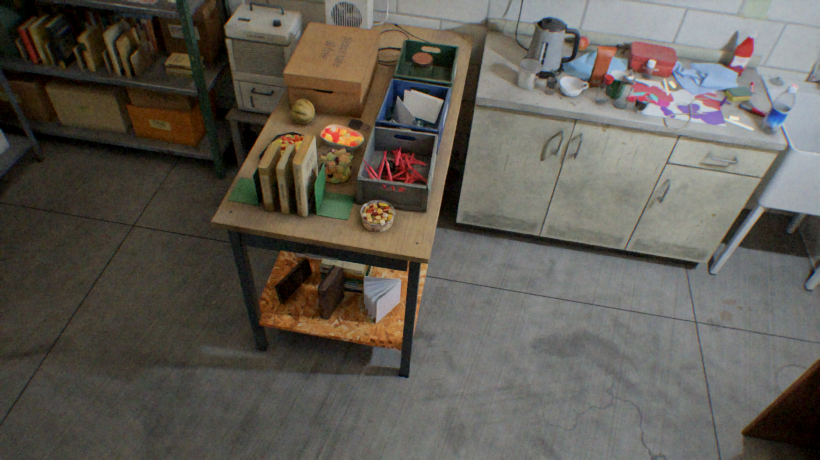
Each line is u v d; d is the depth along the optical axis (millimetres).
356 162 2269
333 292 2478
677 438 2502
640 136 2567
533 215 3008
